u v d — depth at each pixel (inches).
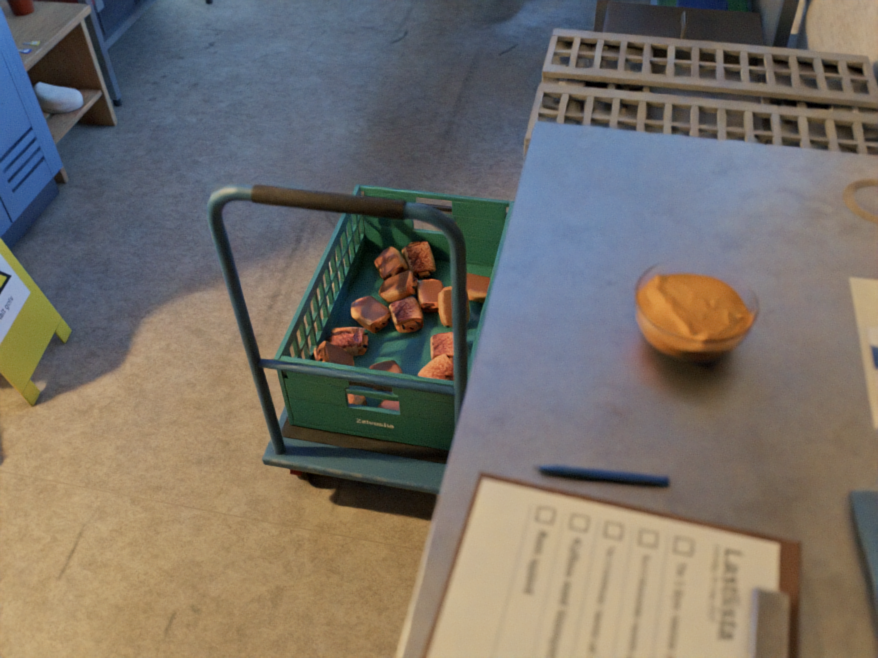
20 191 99.08
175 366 88.19
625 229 46.18
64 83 117.00
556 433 36.79
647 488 34.72
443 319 80.02
